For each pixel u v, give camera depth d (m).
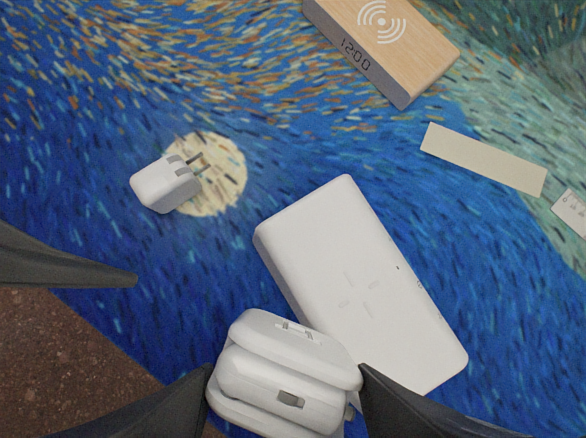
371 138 0.309
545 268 0.293
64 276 0.085
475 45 0.328
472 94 0.319
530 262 0.294
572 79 0.324
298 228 0.217
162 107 0.310
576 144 0.313
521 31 0.332
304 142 0.307
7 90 0.309
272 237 0.217
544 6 0.337
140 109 0.309
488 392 0.275
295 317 0.281
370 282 0.211
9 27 0.320
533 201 0.303
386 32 0.295
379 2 0.300
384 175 0.304
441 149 0.307
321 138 0.308
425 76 0.289
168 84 0.314
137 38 0.321
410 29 0.297
